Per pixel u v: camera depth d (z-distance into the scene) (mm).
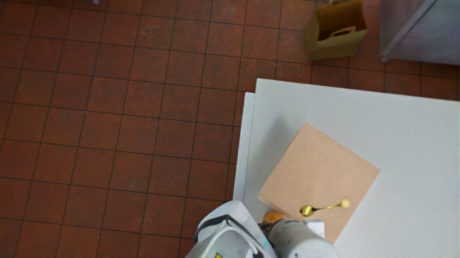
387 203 1150
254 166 1175
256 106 1222
